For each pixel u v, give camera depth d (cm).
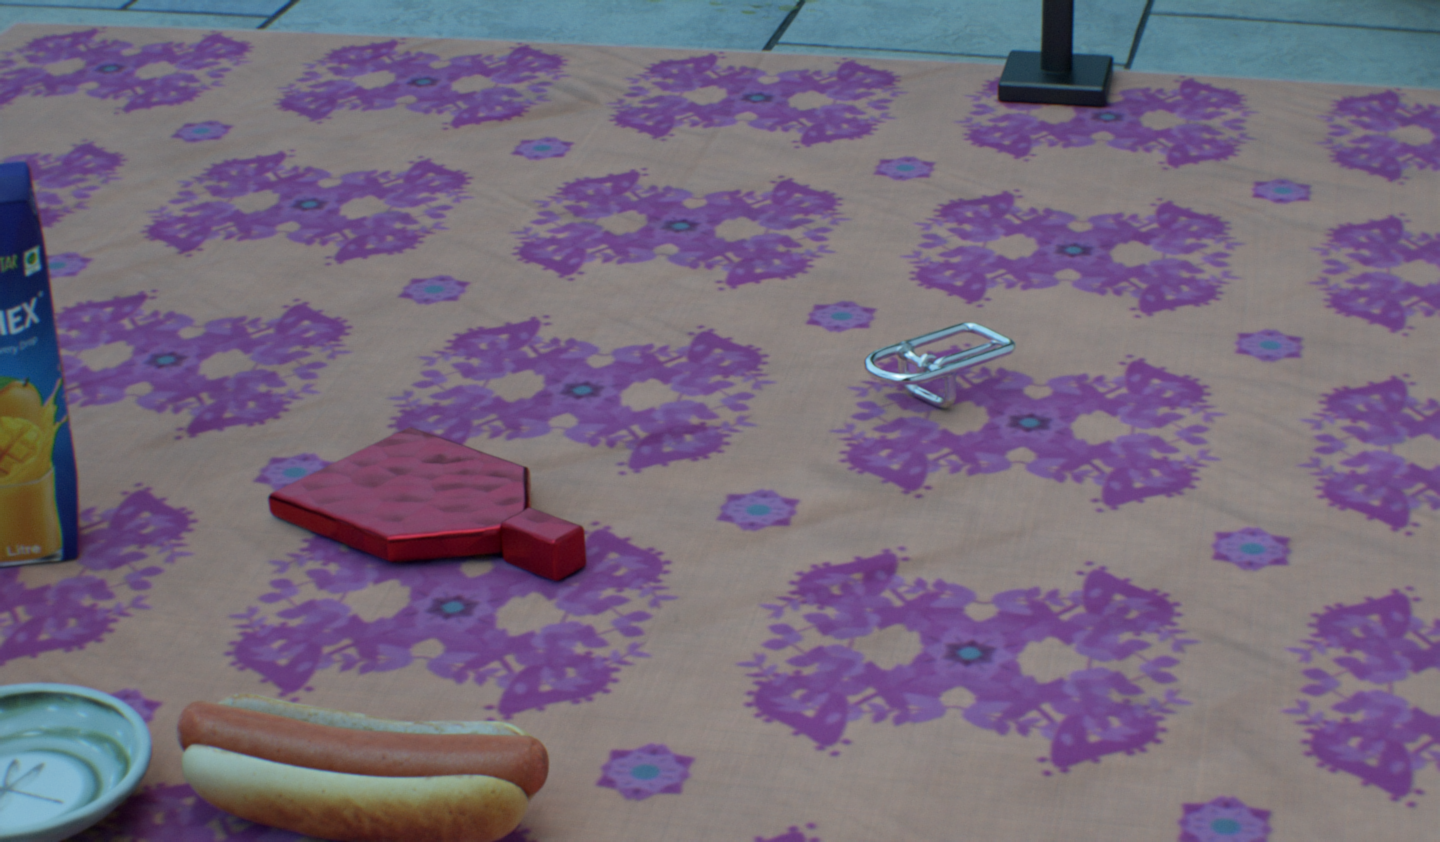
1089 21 456.1
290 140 154.5
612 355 127.6
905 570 108.9
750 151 151.1
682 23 459.3
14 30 174.5
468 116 157.3
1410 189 144.3
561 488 115.8
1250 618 104.8
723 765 96.7
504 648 104.2
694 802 94.6
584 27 458.7
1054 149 150.5
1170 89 159.0
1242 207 142.4
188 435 121.1
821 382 124.5
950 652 103.2
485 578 109.1
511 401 123.5
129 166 151.5
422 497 112.3
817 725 98.9
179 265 138.6
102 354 129.1
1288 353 126.2
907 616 105.7
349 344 129.4
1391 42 444.7
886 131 153.5
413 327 131.0
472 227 142.1
